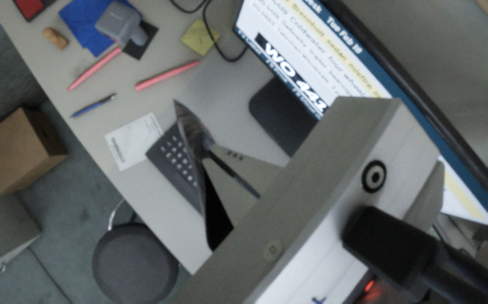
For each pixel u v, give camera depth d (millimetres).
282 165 660
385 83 312
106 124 682
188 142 270
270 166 175
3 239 1165
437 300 73
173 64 714
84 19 737
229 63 714
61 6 752
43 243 1436
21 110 1344
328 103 475
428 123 287
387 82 307
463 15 311
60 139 1560
